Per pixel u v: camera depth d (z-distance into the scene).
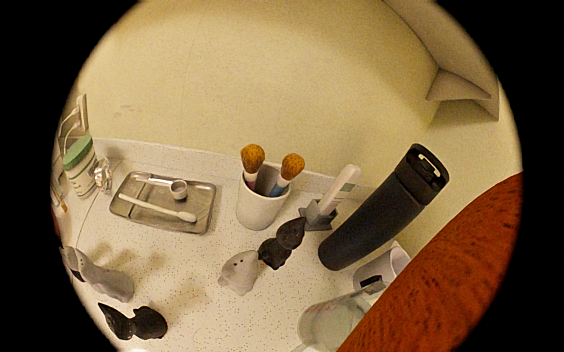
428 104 0.237
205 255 0.188
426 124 0.284
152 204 0.196
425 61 0.149
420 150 0.106
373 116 0.270
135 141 0.204
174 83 0.167
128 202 0.168
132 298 0.074
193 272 0.160
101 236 0.092
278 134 0.283
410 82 0.202
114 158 0.199
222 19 0.108
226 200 0.279
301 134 0.289
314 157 0.334
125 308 0.052
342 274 0.242
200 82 0.183
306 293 0.197
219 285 0.164
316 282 0.217
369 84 0.218
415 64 0.165
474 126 0.123
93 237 0.075
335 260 0.222
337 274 0.239
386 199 0.151
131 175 0.199
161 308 0.095
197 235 0.194
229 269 0.102
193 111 0.216
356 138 0.309
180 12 0.064
